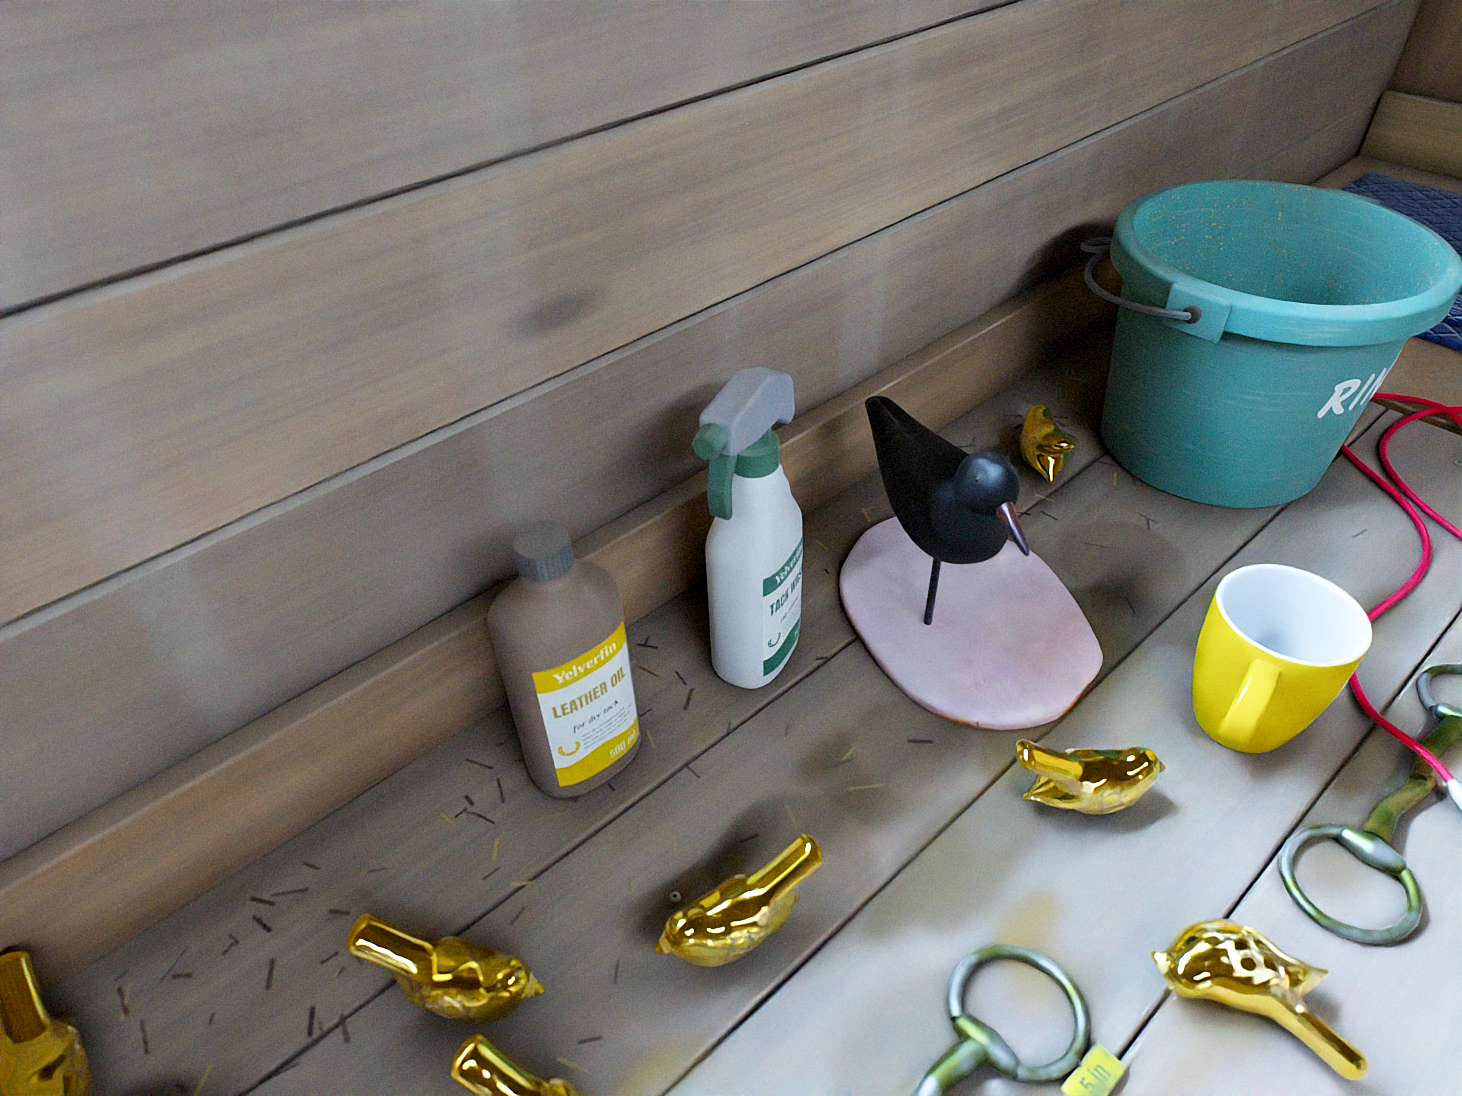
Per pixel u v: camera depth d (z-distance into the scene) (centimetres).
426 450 57.9
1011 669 70.2
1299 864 59.5
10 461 43.1
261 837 60.7
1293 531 82.3
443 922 58.1
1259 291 91.5
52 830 53.3
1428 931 56.2
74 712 50.9
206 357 46.7
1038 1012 53.3
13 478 43.6
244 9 40.9
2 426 42.3
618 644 58.5
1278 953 52.0
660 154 59.0
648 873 60.2
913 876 59.5
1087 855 60.3
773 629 67.2
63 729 50.9
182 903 59.0
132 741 54.0
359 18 44.1
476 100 49.6
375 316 51.5
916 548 80.3
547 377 61.4
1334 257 86.2
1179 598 76.8
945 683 69.4
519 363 59.4
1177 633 74.0
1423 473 87.7
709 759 66.4
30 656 47.9
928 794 63.9
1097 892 58.5
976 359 92.6
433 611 64.4
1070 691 68.6
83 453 45.0
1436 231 121.9
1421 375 99.7
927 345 89.4
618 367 65.1
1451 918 56.7
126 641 50.9
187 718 55.6
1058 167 90.3
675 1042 52.6
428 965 51.7
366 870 60.8
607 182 57.4
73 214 40.3
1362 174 139.1
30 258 40.1
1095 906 57.8
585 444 66.4
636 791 64.7
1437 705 66.8
